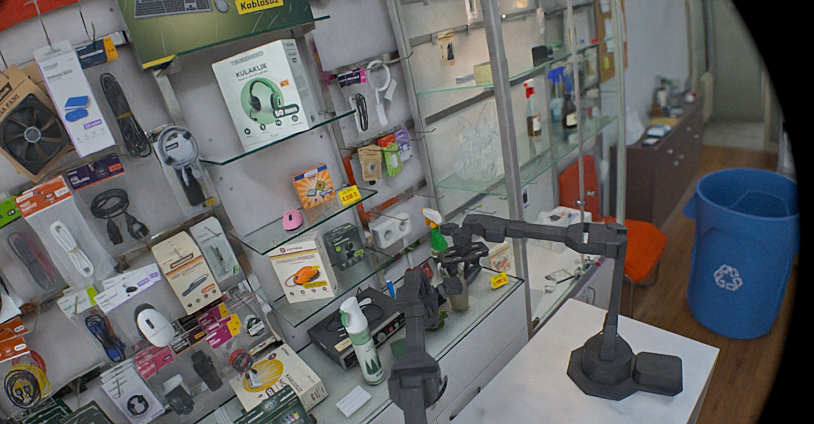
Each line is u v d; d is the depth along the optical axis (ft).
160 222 3.117
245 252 3.632
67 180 2.638
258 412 2.717
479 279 4.403
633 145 8.150
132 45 2.533
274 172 3.644
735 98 13.833
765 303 5.265
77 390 2.864
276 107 2.982
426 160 4.503
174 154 2.738
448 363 3.588
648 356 3.072
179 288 2.902
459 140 4.860
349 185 4.091
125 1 2.368
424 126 4.363
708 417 4.896
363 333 3.143
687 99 9.820
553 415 3.072
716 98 14.516
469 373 3.857
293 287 3.682
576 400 3.126
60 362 2.816
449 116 4.661
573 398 3.152
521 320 4.303
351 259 4.079
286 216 3.390
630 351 3.081
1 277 2.148
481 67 3.559
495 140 5.317
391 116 4.361
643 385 2.999
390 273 4.867
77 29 2.456
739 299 5.504
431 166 4.564
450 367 3.623
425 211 4.641
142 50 2.511
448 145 4.754
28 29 2.252
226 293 3.524
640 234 6.805
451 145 4.788
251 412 2.733
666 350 3.245
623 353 3.088
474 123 4.971
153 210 3.065
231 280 3.603
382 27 4.037
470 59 4.687
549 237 2.897
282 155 3.658
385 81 4.209
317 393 3.338
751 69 12.658
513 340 4.292
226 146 3.323
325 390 3.386
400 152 4.424
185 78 3.000
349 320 3.122
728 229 5.239
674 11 10.319
